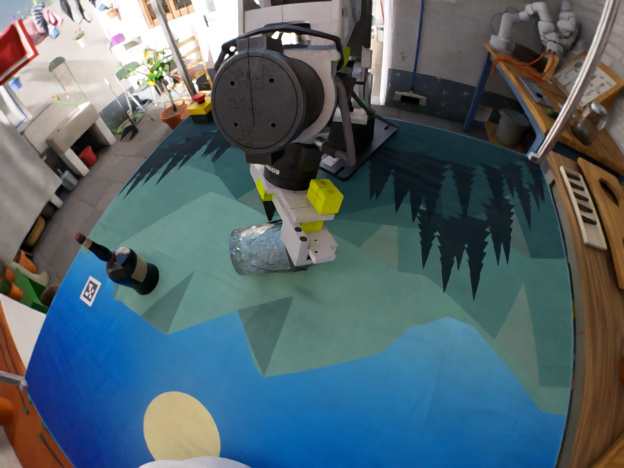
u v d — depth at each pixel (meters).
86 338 0.320
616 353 0.235
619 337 0.249
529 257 0.317
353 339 0.298
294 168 0.223
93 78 2.177
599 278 0.339
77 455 0.193
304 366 0.286
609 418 0.165
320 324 0.314
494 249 0.336
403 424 0.231
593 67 0.187
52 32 0.675
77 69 1.881
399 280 0.333
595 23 0.432
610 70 0.450
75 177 2.376
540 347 0.240
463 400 0.232
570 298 0.263
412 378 0.260
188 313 0.338
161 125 2.561
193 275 0.372
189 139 0.593
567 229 0.506
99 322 0.337
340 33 0.122
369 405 0.250
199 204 0.454
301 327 0.314
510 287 0.299
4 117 0.624
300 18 0.122
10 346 0.407
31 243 1.765
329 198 0.210
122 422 0.242
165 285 0.367
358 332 0.302
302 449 0.228
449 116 1.969
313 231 0.231
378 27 3.194
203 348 0.308
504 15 0.888
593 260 0.367
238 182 0.472
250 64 0.107
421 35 1.450
